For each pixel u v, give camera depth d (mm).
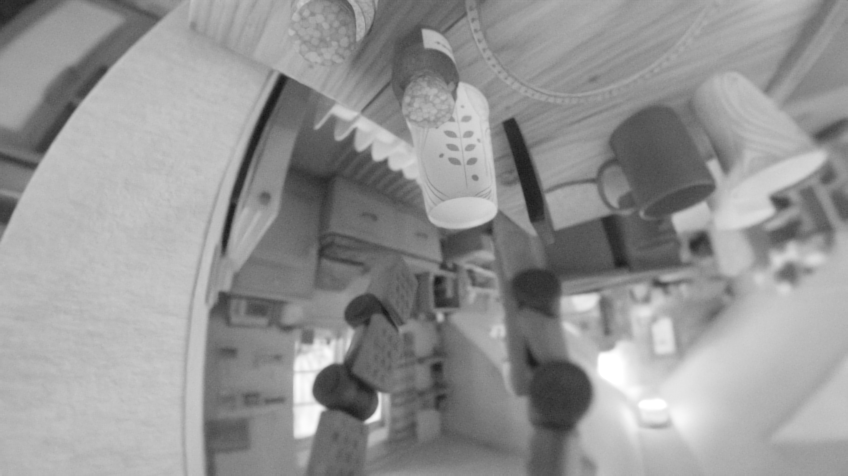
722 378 1384
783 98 79
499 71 155
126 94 82
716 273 2388
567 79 153
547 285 51
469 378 2130
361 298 77
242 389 1123
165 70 100
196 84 115
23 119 184
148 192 91
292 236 1300
